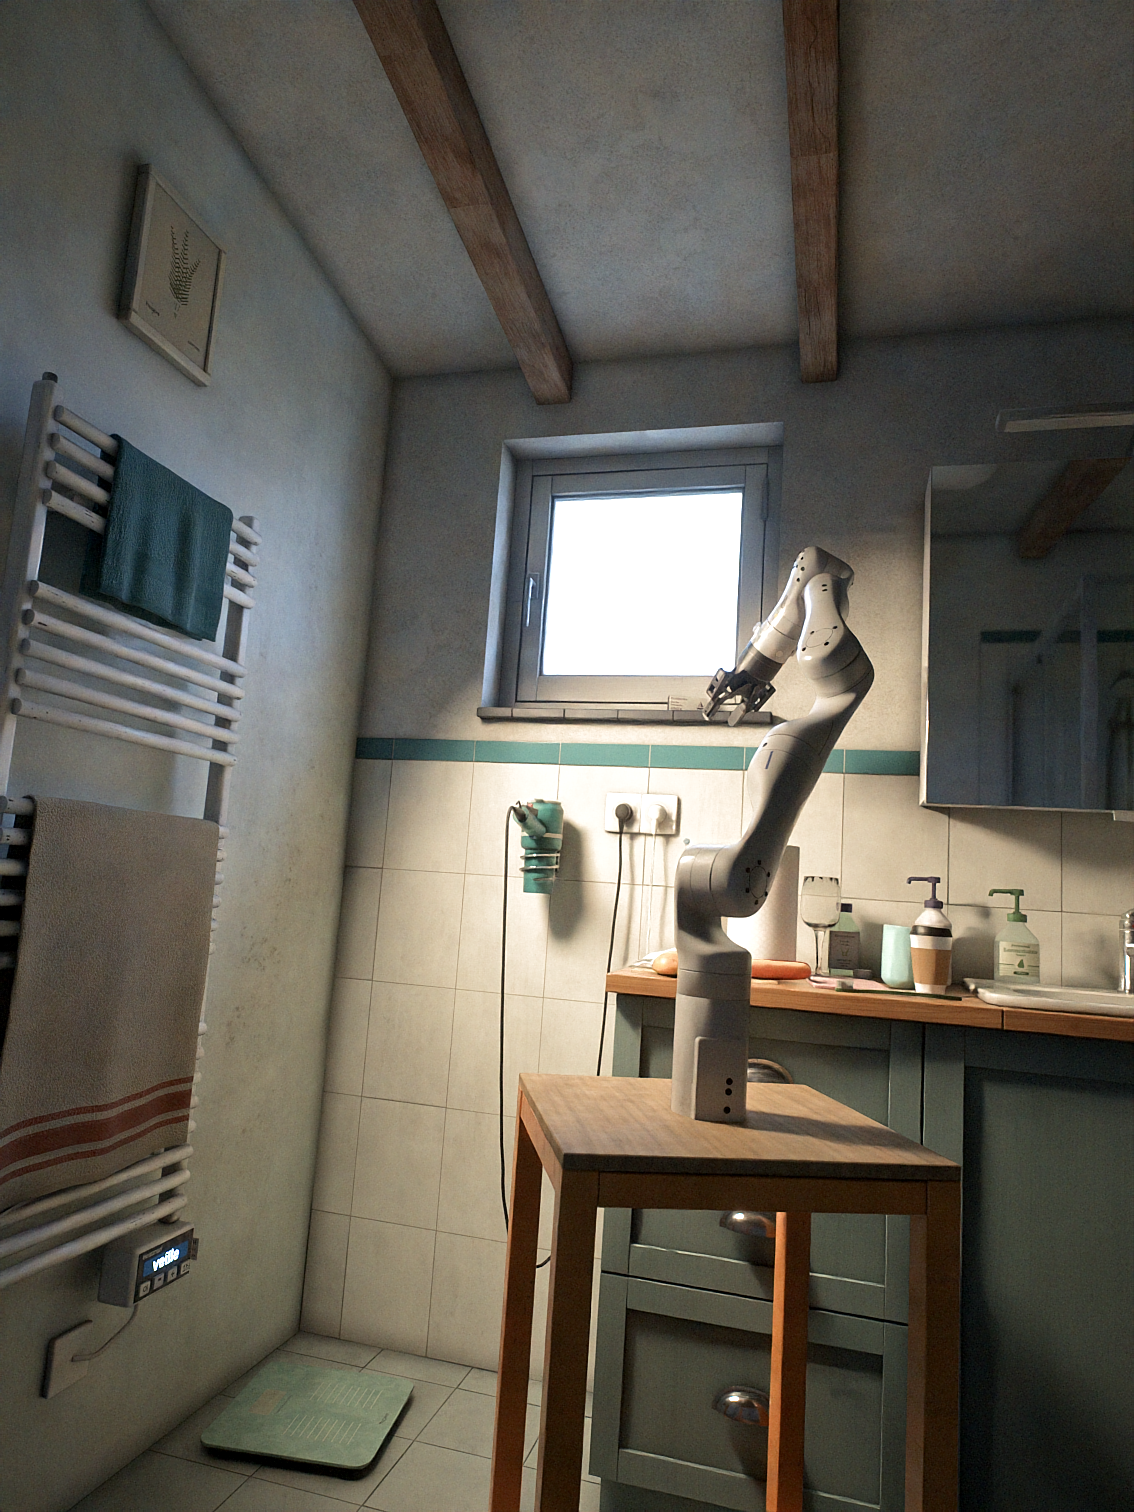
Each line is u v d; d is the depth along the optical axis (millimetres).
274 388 1930
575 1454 944
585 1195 975
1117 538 1776
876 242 1869
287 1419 1729
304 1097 2114
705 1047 1177
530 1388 1942
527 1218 1333
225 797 1688
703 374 2208
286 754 2008
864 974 1831
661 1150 1013
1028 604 1800
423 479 2361
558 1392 948
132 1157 1454
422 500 2353
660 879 2057
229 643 1717
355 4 1429
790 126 1551
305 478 2048
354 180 1854
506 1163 2055
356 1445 1664
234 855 1846
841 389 2118
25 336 1347
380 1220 2109
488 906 2149
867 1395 1413
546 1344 977
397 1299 2074
